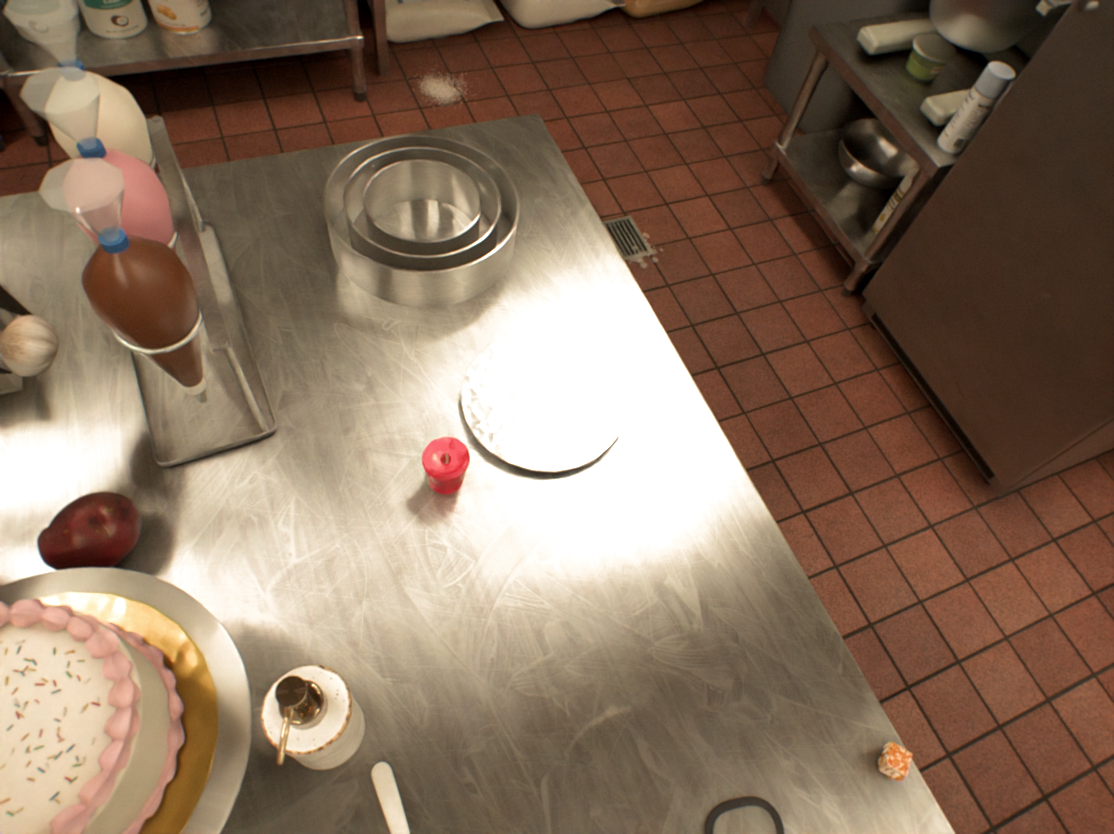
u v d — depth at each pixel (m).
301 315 0.946
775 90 2.817
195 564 0.770
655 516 0.873
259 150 2.320
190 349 0.728
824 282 2.375
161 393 0.861
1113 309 1.538
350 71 2.572
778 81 2.787
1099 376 1.604
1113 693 1.801
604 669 0.775
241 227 1.005
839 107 2.591
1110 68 1.421
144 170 0.703
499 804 0.697
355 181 0.998
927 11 2.233
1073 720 1.752
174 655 0.614
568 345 0.966
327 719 0.603
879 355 2.250
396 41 2.652
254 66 2.520
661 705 0.764
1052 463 1.872
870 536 1.928
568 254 1.063
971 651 1.805
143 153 0.785
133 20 2.118
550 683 0.760
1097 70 1.443
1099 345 1.586
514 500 0.858
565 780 0.715
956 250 1.850
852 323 2.302
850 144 2.426
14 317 0.877
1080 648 1.850
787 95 2.766
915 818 0.742
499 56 2.732
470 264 0.937
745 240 2.421
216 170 1.051
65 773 0.497
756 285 2.325
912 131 1.911
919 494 2.016
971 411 1.944
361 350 0.932
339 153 1.102
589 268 1.055
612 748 0.736
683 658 0.792
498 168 1.037
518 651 0.772
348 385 0.904
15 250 0.935
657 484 0.895
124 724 0.506
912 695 1.731
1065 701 1.773
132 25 2.123
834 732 0.774
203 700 0.600
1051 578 1.940
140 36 2.153
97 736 0.511
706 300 2.264
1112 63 1.416
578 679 0.766
